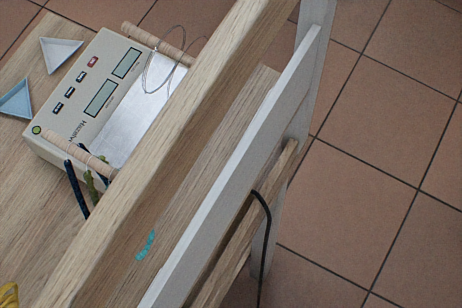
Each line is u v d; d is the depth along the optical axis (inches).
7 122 39.44
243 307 66.21
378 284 67.13
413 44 79.20
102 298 16.35
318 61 29.52
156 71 36.98
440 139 74.02
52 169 38.16
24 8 81.51
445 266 67.84
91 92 37.11
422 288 66.90
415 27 80.26
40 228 36.67
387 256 68.44
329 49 78.76
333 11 27.07
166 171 16.41
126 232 15.70
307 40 26.39
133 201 15.25
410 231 69.47
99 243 14.80
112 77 37.51
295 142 36.72
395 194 71.20
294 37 79.43
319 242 69.02
